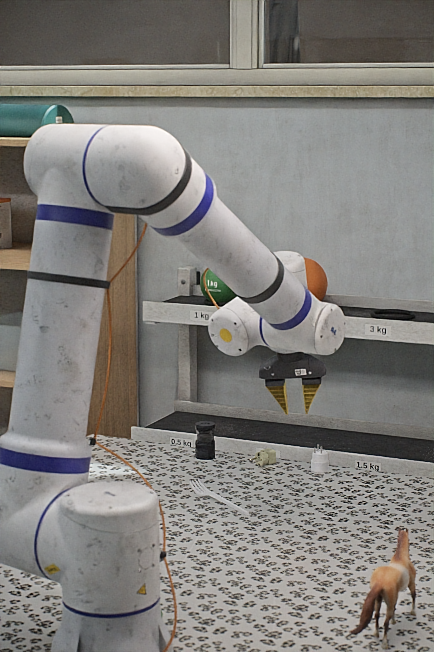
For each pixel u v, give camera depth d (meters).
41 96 3.976
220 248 2.211
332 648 2.168
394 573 2.168
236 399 3.872
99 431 3.781
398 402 3.659
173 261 3.882
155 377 3.975
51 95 3.921
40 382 2.127
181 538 2.691
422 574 2.492
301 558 2.576
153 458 3.262
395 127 3.529
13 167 4.026
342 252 3.653
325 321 2.453
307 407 2.795
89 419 3.722
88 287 2.138
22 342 2.157
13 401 2.164
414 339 3.289
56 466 2.120
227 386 3.877
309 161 3.649
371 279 3.631
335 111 3.592
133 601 2.033
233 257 2.238
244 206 3.755
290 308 2.384
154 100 3.818
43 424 2.127
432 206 3.523
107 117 3.893
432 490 3.002
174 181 2.057
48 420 2.127
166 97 3.800
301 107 3.631
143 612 2.048
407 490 3.002
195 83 3.939
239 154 3.734
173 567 2.530
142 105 3.837
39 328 2.130
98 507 2.006
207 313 3.522
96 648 2.030
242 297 2.345
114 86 3.827
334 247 3.661
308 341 2.462
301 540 2.677
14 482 2.123
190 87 3.725
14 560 2.135
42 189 2.151
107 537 2.002
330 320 2.466
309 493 2.982
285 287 2.354
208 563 2.551
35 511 2.100
